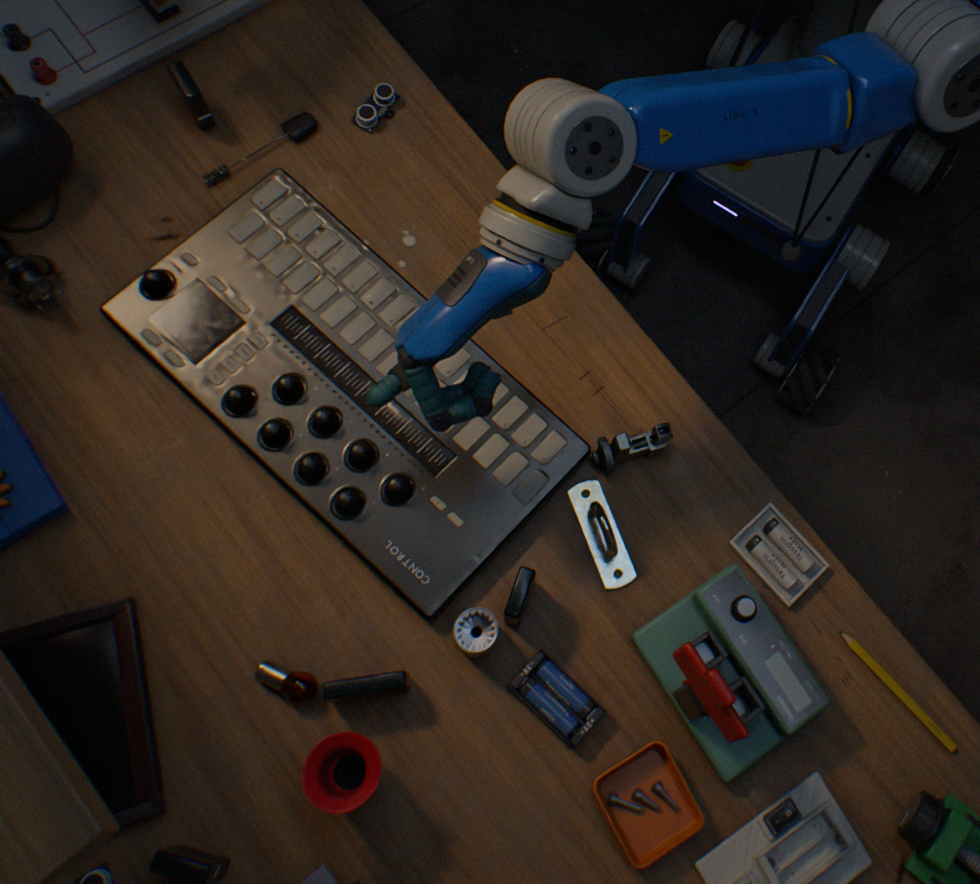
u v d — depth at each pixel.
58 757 0.389
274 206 0.972
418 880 0.823
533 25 2.154
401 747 0.853
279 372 0.920
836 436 1.957
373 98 1.043
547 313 1.002
